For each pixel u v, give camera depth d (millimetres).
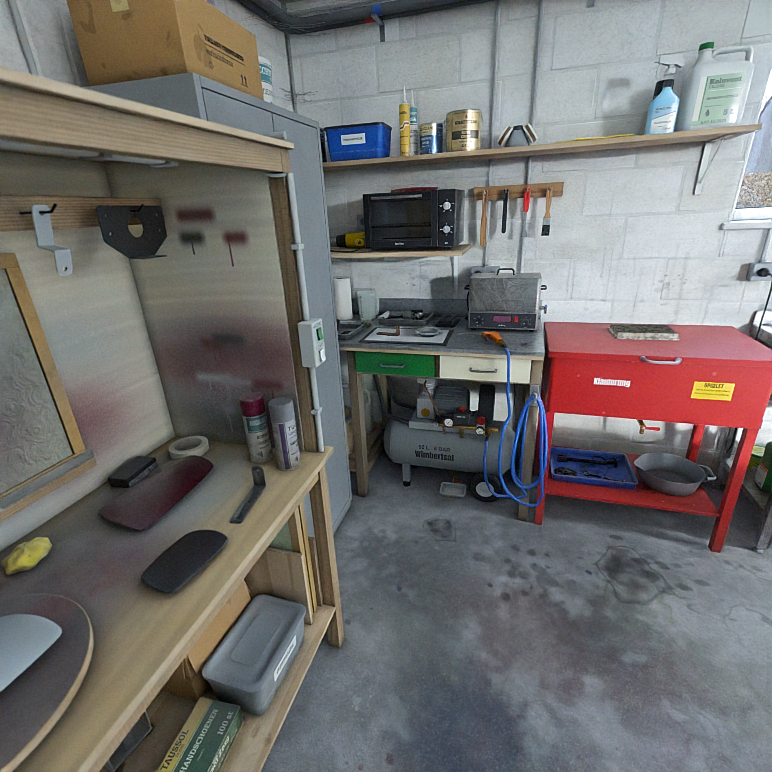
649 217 2046
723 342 1817
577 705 1394
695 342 1833
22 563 896
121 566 909
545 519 2199
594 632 1622
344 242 2359
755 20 1721
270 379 1238
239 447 1348
